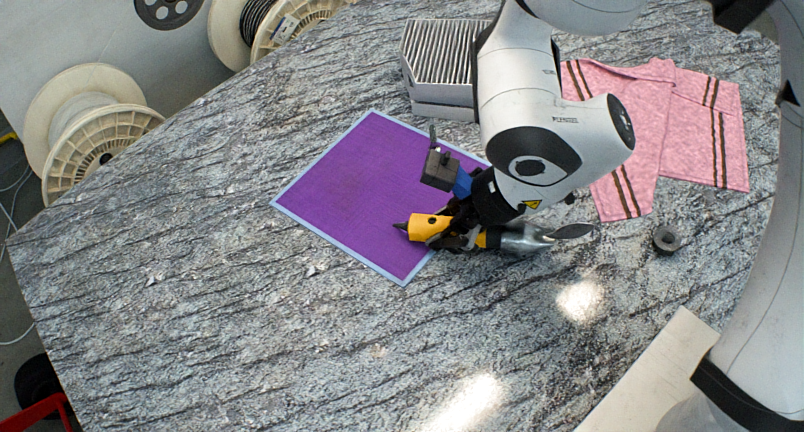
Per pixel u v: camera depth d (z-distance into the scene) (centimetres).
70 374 84.7
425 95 104.5
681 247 85.5
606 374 75.3
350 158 105.0
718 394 35.8
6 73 144.3
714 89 104.7
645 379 72.0
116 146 140.1
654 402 69.8
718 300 78.9
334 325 85.6
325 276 91.0
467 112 106.0
